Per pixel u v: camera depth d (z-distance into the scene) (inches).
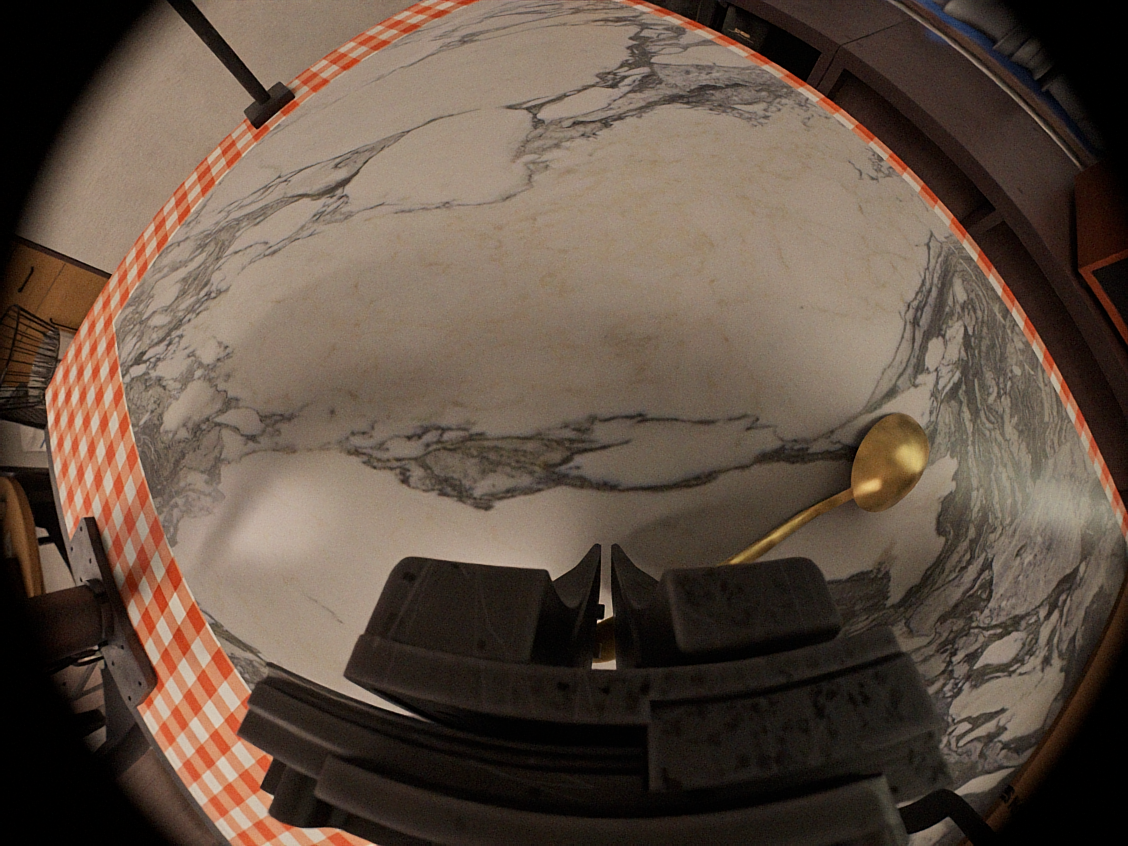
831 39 8.77
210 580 6.02
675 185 7.20
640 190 7.18
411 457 6.43
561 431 6.45
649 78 7.93
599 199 7.15
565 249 6.97
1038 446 6.02
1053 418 6.12
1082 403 9.13
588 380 6.57
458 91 8.01
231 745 5.21
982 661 5.15
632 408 6.48
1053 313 8.95
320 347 6.81
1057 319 8.88
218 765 5.04
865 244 6.98
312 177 7.70
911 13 10.51
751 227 7.02
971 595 5.53
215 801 4.77
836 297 6.75
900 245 7.00
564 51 8.26
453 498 6.31
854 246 6.97
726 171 7.28
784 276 6.83
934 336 6.60
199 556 6.11
